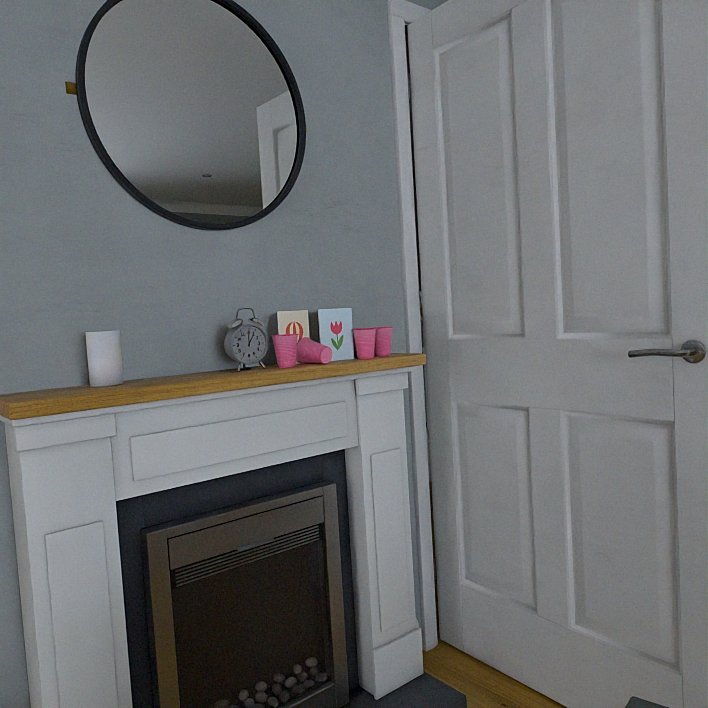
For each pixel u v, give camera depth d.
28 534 1.192
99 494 1.273
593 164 1.527
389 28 1.956
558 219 1.625
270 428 1.528
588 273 1.562
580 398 1.605
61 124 1.362
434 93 1.929
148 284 1.486
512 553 1.833
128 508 1.385
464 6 1.806
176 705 1.413
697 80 1.317
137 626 1.399
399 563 1.792
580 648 1.667
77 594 1.242
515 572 1.830
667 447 1.444
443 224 1.947
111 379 1.315
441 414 2.020
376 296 1.936
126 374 1.454
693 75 1.323
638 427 1.496
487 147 1.785
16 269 1.309
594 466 1.592
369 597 1.733
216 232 1.595
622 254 1.486
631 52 1.429
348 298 1.866
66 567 1.229
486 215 1.808
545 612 1.751
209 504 1.507
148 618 1.402
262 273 1.681
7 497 1.302
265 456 1.527
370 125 1.915
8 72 1.297
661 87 1.384
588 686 1.657
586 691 1.663
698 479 1.383
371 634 1.739
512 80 1.706
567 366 1.628
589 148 1.532
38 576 1.203
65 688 1.229
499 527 1.865
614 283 1.508
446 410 2.000
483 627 1.947
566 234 1.607
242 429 1.480
